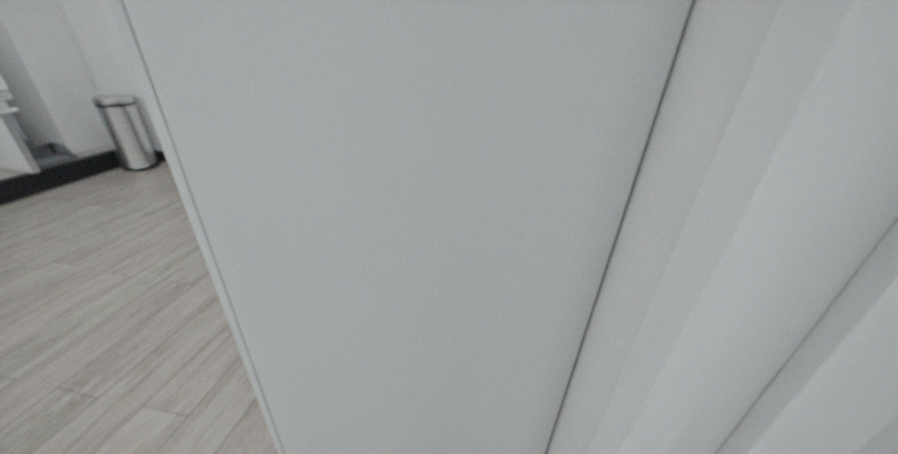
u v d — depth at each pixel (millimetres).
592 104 254
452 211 319
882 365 142
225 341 1461
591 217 296
